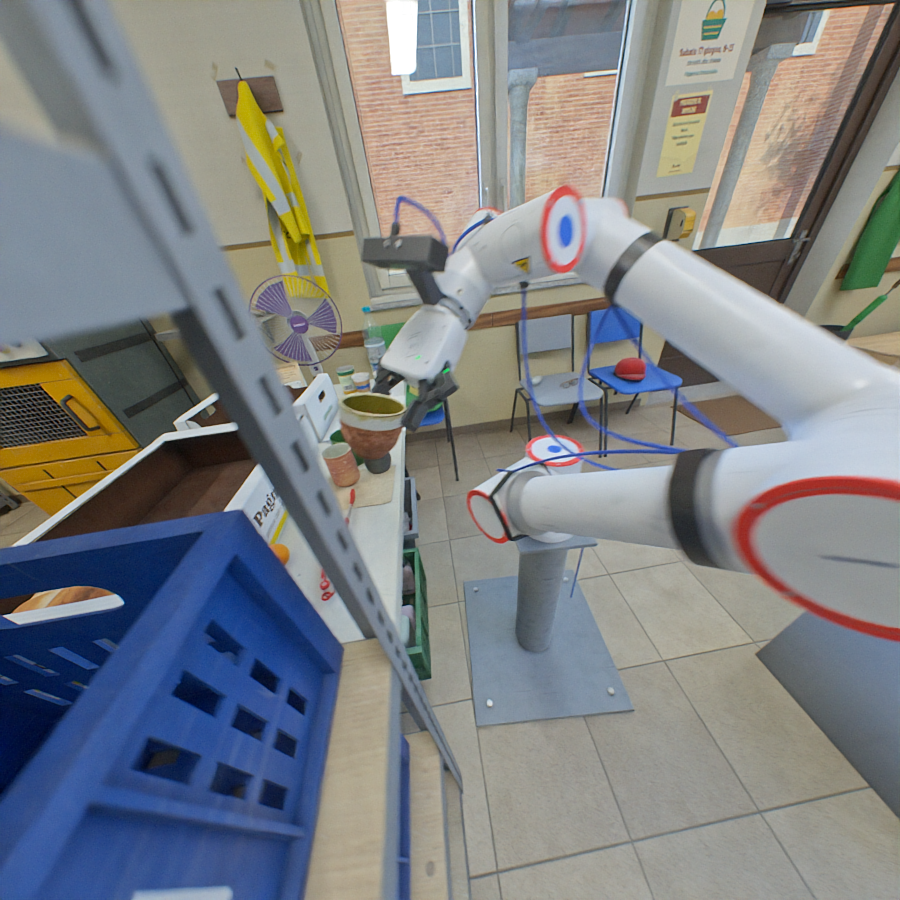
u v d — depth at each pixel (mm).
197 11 1141
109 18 91
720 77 1426
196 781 147
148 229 96
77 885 101
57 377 1254
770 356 287
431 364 381
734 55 1390
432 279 372
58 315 68
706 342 320
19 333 61
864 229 1888
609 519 343
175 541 182
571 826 732
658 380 1774
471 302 404
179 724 144
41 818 87
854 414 229
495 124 1473
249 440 180
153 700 134
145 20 1138
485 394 2208
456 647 1092
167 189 103
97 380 1343
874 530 171
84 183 78
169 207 103
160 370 1669
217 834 154
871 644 691
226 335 122
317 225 1542
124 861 114
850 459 184
